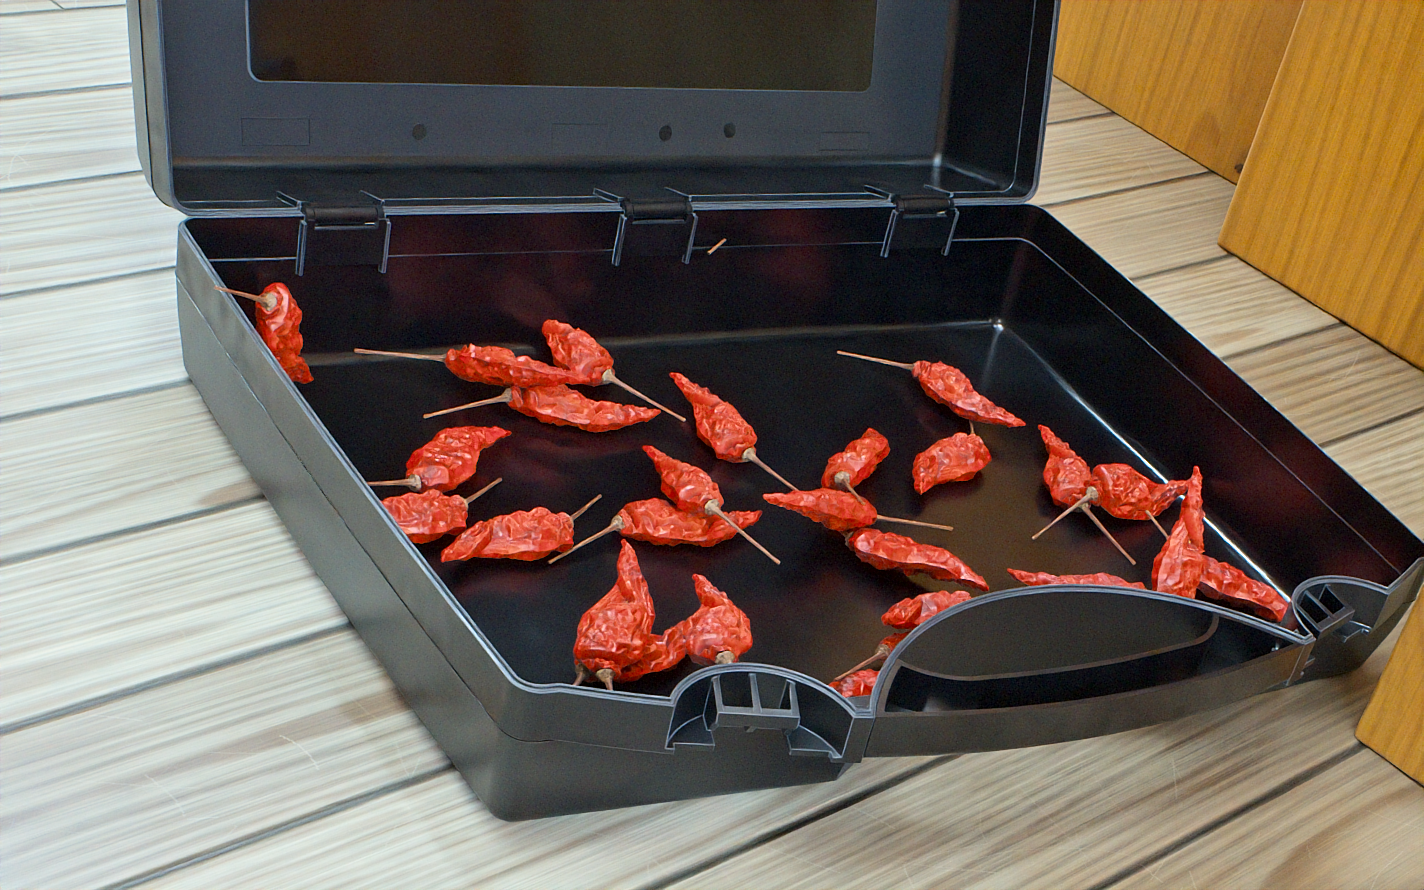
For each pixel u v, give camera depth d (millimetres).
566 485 930
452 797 767
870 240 1078
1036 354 1134
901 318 1116
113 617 792
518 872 747
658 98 1057
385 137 989
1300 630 873
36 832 702
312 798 748
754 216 1031
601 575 887
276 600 824
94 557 815
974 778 855
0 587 788
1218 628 866
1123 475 1019
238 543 844
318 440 797
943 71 1141
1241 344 1221
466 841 752
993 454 1047
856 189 1089
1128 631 870
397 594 768
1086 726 802
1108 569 995
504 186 997
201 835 721
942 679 782
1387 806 915
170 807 727
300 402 806
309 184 952
